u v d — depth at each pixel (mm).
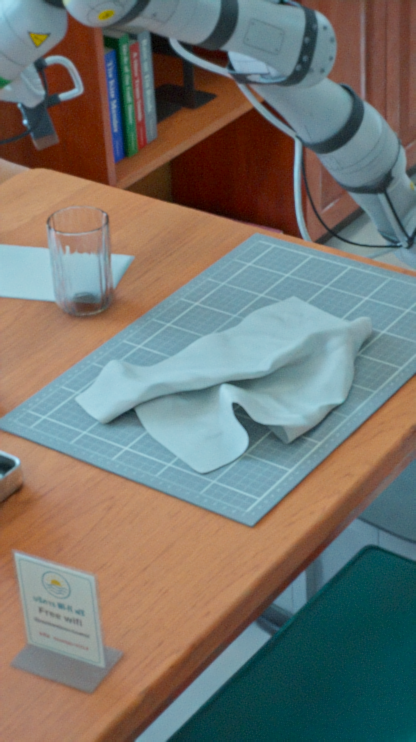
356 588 1786
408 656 1696
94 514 1436
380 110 3322
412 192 2129
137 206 1940
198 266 1807
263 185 3222
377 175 1987
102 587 1352
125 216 1919
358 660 1694
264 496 1440
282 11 1773
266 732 1602
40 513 1442
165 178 3346
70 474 1489
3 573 1374
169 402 1562
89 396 1583
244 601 1335
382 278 1756
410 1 3300
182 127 2874
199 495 1446
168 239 1865
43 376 1632
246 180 3242
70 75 2604
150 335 1682
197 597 1334
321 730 1602
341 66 3145
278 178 3190
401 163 2006
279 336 1664
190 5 1674
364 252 3374
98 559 1383
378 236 3429
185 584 1349
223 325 1691
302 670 1683
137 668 1267
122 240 1869
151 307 1736
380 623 1737
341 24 3101
